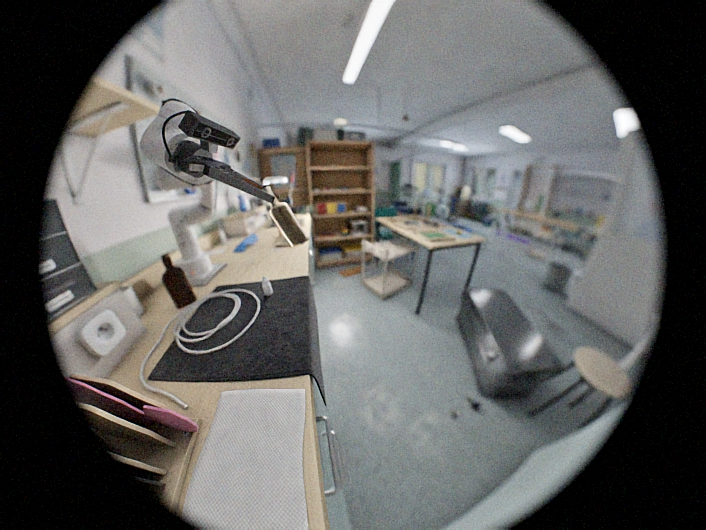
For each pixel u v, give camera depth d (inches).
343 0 25.58
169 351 9.13
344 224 103.07
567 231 116.12
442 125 113.79
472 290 48.52
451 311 58.25
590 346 28.50
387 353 43.99
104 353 5.53
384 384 35.26
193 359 9.09
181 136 6.79
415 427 25.14
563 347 32.40
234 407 6.86
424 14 28.41
